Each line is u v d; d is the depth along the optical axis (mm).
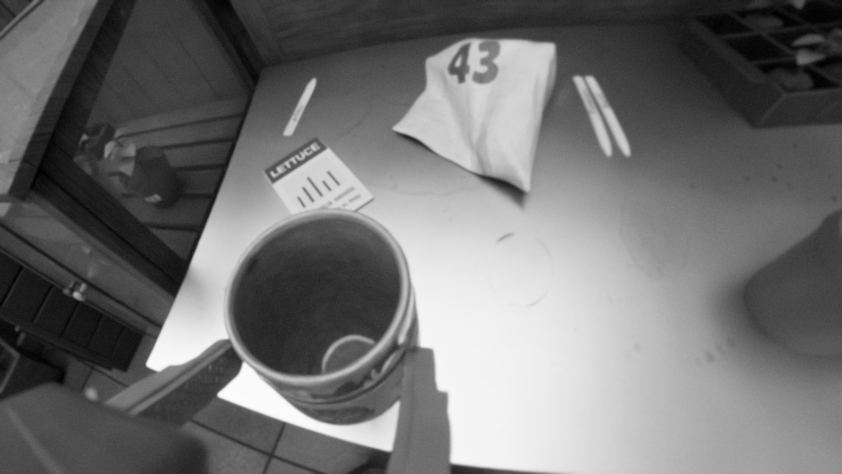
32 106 351
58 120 345
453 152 268
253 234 389
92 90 373
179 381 112
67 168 353
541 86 165
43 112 324
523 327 152
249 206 417
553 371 115
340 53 461
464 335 188
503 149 200
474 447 134
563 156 171
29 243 648
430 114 296
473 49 230
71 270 711
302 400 112
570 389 95
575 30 175
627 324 73
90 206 372
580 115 161
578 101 165
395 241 106
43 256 670
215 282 384
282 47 513
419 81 339
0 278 1039
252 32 516
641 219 84
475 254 212
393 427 189
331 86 437
